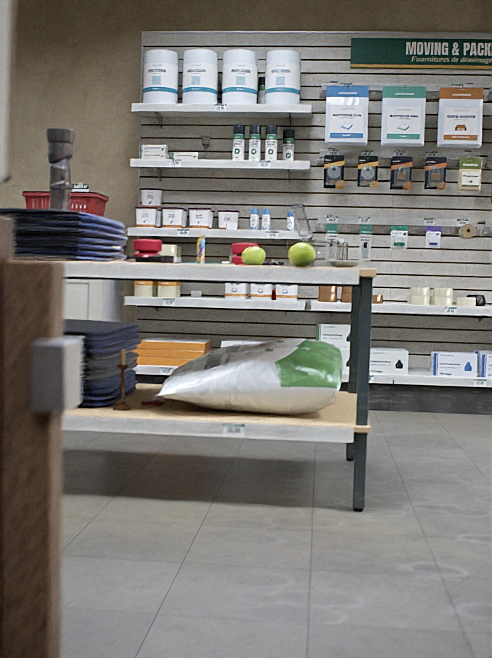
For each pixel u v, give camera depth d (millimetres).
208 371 2470
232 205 4721
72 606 1649
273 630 1564
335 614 1648
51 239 2498
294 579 1839
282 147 4676
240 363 2470
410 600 1730
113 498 2473
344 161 4635
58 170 2822
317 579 1843
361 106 4431
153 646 1480
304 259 2338
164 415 2464
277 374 2454
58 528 731
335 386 2395
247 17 4672
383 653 1476
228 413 2535
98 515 2291
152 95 4478
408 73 4602
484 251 4606
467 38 4549
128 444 3282
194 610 1650
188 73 4465
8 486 709
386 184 4635
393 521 2312
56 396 685
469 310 4324
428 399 4312
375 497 2569
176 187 4744
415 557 2008
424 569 1923
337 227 4497
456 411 4302
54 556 721
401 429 3791
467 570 1922
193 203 4753
